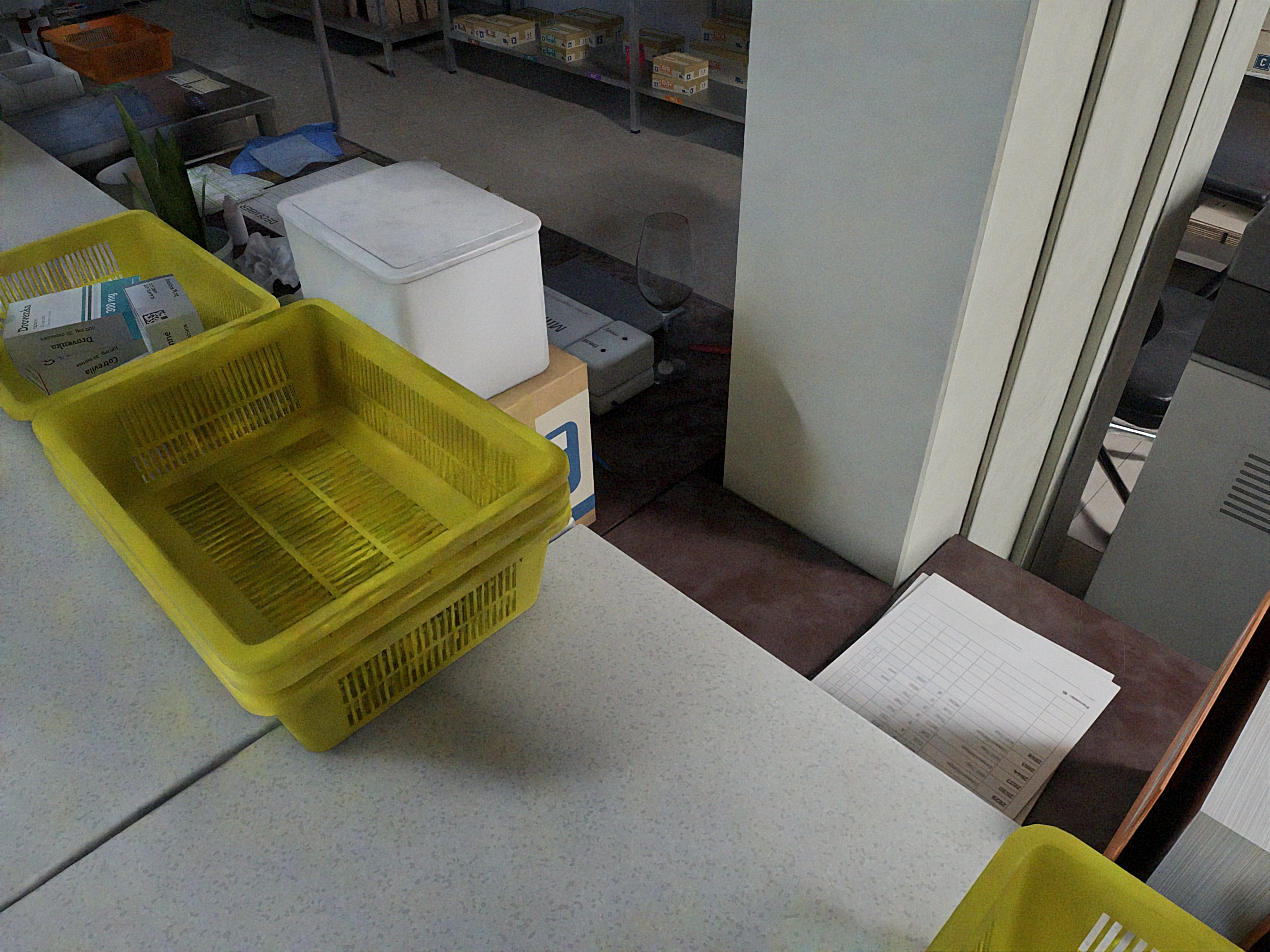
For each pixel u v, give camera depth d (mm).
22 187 1237
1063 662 883
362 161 1942
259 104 2073
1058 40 665
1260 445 1111
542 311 875
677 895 481
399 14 4929
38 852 500
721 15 4047
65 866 499
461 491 659
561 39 4254
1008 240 770
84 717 569
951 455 921
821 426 954
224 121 2033
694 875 489
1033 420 1095
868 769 537
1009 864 400
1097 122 766
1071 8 657
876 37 707
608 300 1399
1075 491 1495
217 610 585
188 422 680
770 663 598
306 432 729
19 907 476
